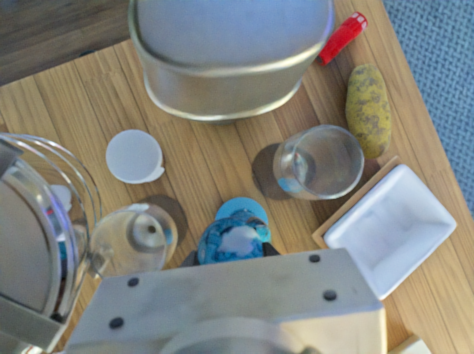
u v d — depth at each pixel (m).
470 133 0.774
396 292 0.458
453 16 0.775
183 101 0.304
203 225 0.442
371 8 0.468
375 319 0.164
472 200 0.763
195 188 0.443
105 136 0.436
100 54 0.439
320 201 0.454
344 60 0.463
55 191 0.216
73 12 1.265
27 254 0.204
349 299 0.170
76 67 0.436
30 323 0.204
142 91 0.442
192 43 0.233
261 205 0.448
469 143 0.773
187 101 0.302
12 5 1.250
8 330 0.202
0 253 0.201
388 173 0.426
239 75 0.239
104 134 0.436
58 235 0.208
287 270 0.198
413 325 0.458
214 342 0.142
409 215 0.440
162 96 0.314
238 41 0.235
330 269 0.194
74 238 0.217
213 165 0.445
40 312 0.207
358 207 0.406
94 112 0.436
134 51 0.442
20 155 0.215
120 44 0.441
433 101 0.769
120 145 0.354
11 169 0.201
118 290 0.201
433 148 0.468
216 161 0.446
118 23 1.276
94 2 1.272
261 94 0.297
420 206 0.428
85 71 0.437
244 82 0.255
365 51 0.465
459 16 0.776
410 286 0.460
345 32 0.443
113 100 0.438
